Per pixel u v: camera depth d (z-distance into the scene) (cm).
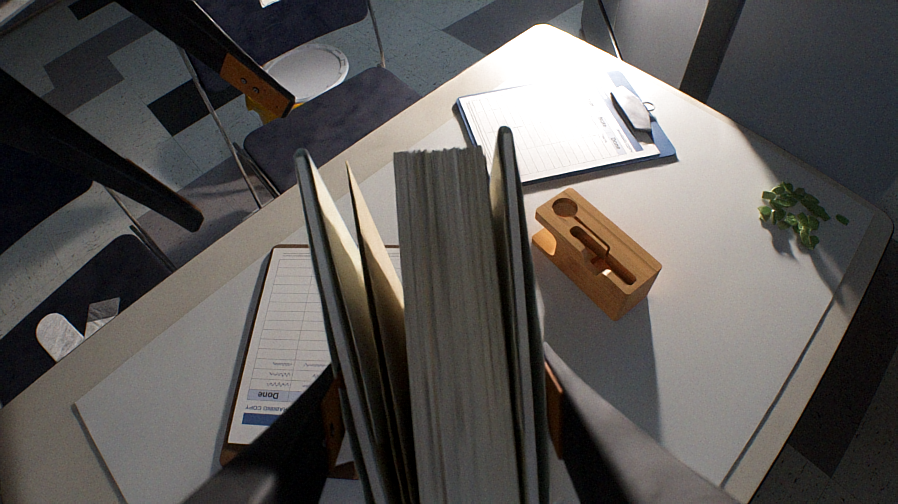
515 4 241.8
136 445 58.5
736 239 72.0
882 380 130.9
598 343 64.2
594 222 65.9
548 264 71.0
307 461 11.1
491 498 13.9
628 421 10.7
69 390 62.8
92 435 59.2
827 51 90.7
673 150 81.7
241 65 24.6
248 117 203.5
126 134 203.0
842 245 70.5
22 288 161.3
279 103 25.9
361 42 228.8
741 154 81.3
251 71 24.8
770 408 58.1
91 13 268.5
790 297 66.3
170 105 211.7
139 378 63.6
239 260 73.7
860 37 87.3
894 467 117.0
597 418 11.0
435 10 241.2
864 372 132.7
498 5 241.7
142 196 21.0
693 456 55.7
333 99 138.1
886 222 72.6
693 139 83.5
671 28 101.4
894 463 117.6
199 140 197.6
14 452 57.7
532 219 75.4
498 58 97.6
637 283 60.7
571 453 12.0
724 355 62.3
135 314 69.2
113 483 55.9
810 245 69.9
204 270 72.9
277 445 10.4
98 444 58.5
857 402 128.1
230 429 59.2
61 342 99.8
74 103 218.9
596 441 10.1
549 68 95.1
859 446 121.3
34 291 160.4
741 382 60.1
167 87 219.3
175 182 185.3
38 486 55.4
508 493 13.9
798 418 57.2
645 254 62.9
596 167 80.2
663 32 106.0
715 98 102.1
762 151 81.6
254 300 69.7
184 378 63.5
